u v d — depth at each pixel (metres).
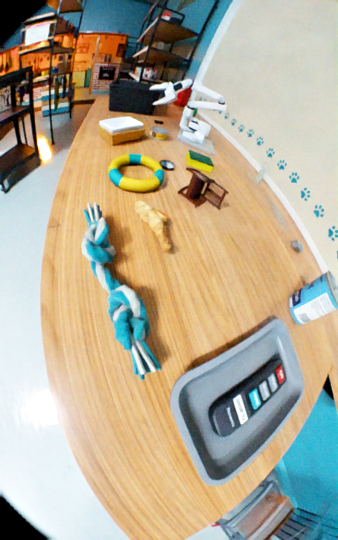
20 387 0.356
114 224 0.219
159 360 0.164
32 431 0.275
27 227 0.731
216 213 0.337
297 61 0.281
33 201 0.824
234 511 0.384
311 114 0.370
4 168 0.564
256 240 0.357
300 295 0.278
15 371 0.375
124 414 0.119
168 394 0.149
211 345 0.198
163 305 0.197
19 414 0.273
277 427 0.147
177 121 0.618
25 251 0.672
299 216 0.567
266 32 0.280
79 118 1.713
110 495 0.057
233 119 0.735
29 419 0.301
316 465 0.365
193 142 0.491
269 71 0.421
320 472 0.320
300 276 0.400
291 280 0.353
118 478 0.075
